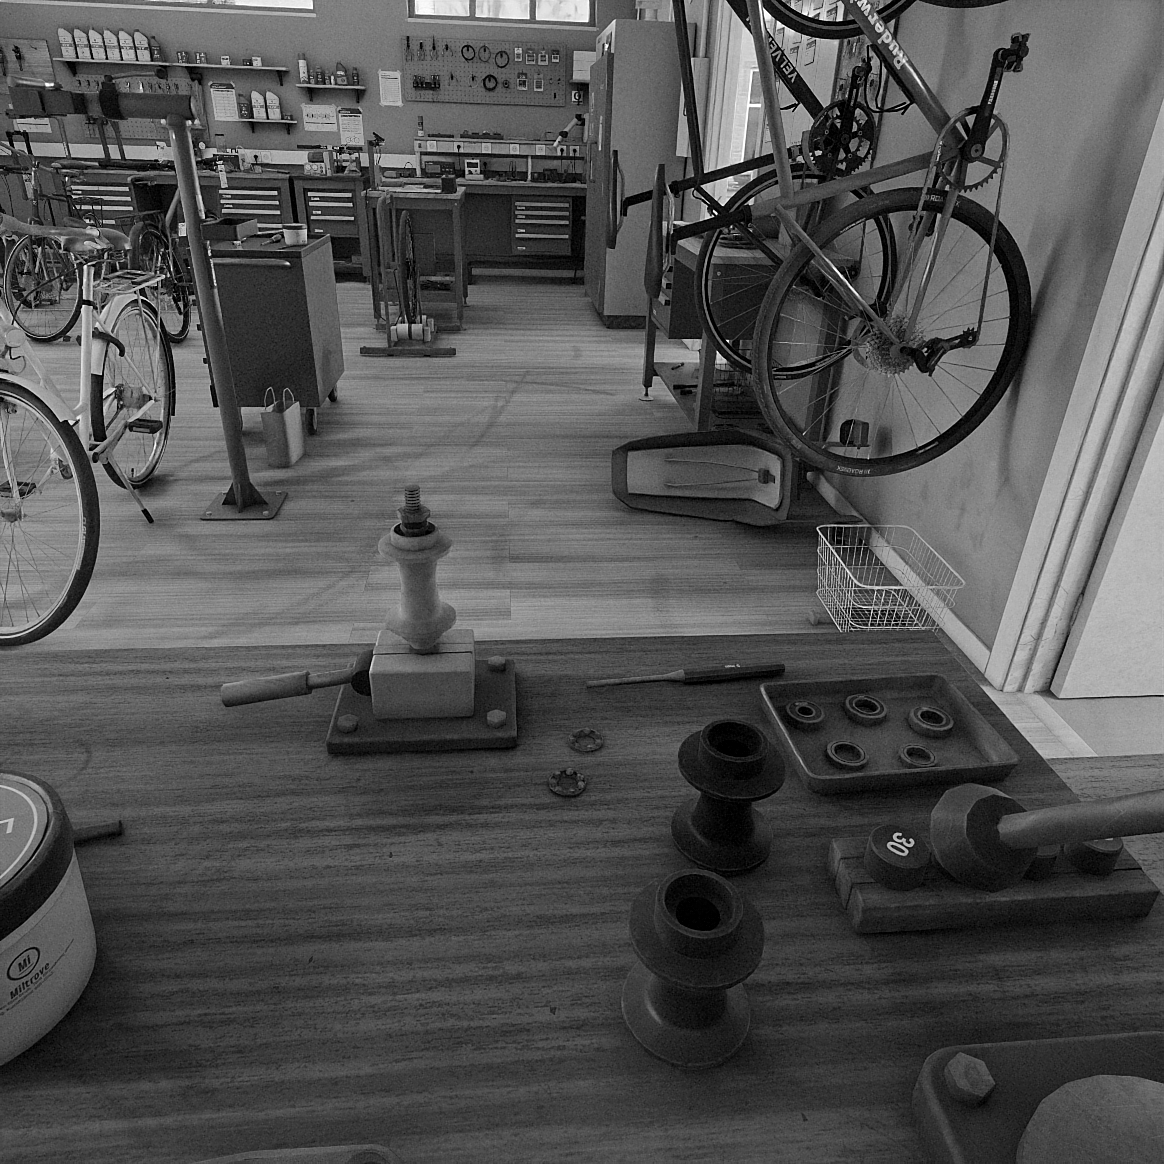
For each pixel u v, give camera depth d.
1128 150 1.718
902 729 0.558
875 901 0.409
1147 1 1.661
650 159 5.742
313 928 0.409
